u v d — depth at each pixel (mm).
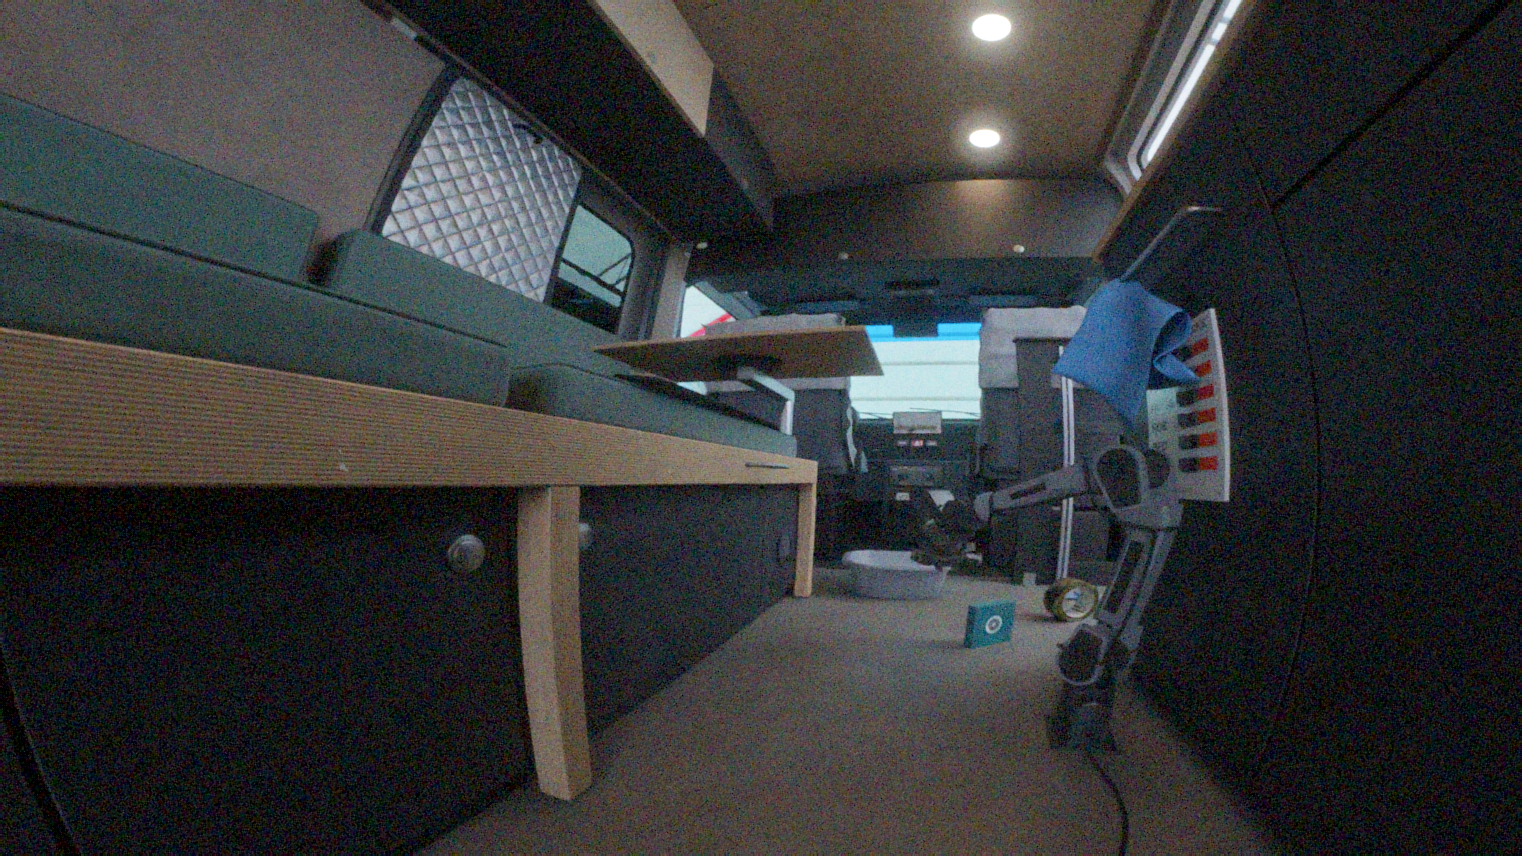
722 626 815
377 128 640
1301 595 278
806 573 1254
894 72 1127
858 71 1138
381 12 559
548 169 1056
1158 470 455
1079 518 1580
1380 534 205
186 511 163
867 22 924
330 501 239
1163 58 778
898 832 336
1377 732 165
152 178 326
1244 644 340
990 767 433
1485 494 130
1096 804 338
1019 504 617
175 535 157
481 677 339
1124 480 458
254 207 463
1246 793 296
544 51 727
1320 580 258
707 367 1156
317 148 559
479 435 303
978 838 315
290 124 499
